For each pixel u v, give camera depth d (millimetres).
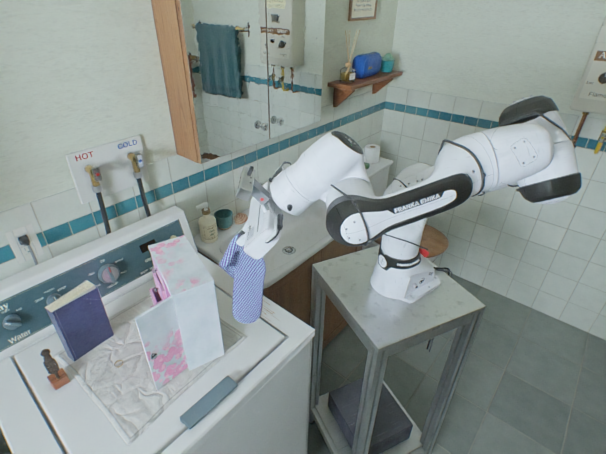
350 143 663
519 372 1965
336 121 2121
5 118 961
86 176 1155
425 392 1866
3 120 959
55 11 964
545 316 2306
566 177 685
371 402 1095
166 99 1284
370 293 1147
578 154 1891
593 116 1797
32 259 1127
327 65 1892
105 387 883
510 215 2230
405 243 1038
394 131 2526
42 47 969
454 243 2551
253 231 724
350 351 2081
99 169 1115
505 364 2007
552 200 713
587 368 1986
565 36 1752
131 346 987
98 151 1157
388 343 983
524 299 2374
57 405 845
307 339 1034
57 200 1122
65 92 1044
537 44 1833
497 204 2257
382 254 1100
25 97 978
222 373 917
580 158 1892
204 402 835
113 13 1068
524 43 1866
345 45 1948
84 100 1089
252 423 955
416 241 1043
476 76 2068
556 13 1742
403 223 641
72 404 847
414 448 1495
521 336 2171
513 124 721
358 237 637
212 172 1549
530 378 1934
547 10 1759
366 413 1118
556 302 2248
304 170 683
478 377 1939
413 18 2171
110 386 885
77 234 1205
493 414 1769
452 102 2202
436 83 2226
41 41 963
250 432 964
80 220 1197
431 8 2087
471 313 1085
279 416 1070
